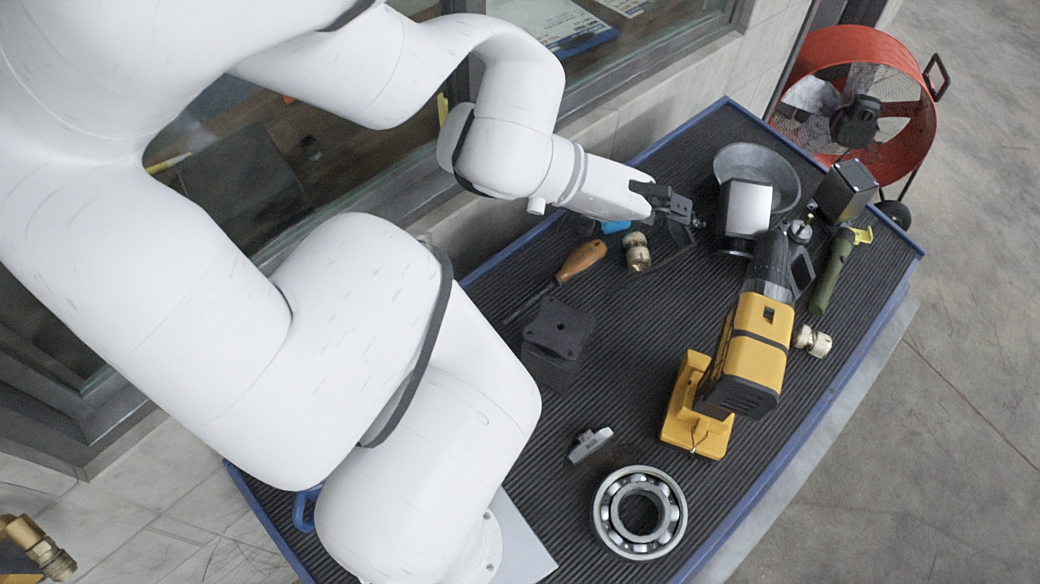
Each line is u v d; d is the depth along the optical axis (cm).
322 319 26.4
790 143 93.4
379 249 28.7
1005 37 328.0
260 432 24.6
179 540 82.9
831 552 152.2
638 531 61.4
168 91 18.0
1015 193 239.7
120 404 60.7
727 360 49.0
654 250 80.7
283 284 27.3
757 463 65.8
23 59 16.4
